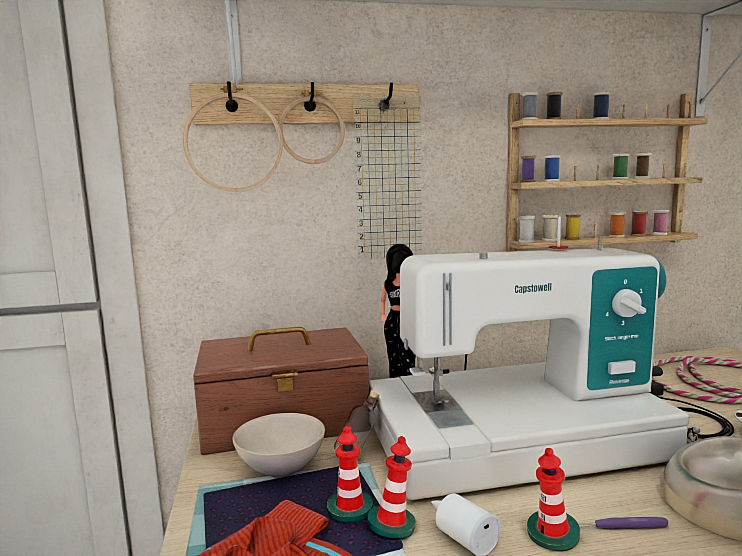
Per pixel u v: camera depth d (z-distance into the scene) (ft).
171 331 3.364
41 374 3.215
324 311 3.542
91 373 3.248
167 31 3.063
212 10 3.091
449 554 1.943
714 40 3.767
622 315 2.495
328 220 3.441
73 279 3.134
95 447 3.331
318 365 2.764
